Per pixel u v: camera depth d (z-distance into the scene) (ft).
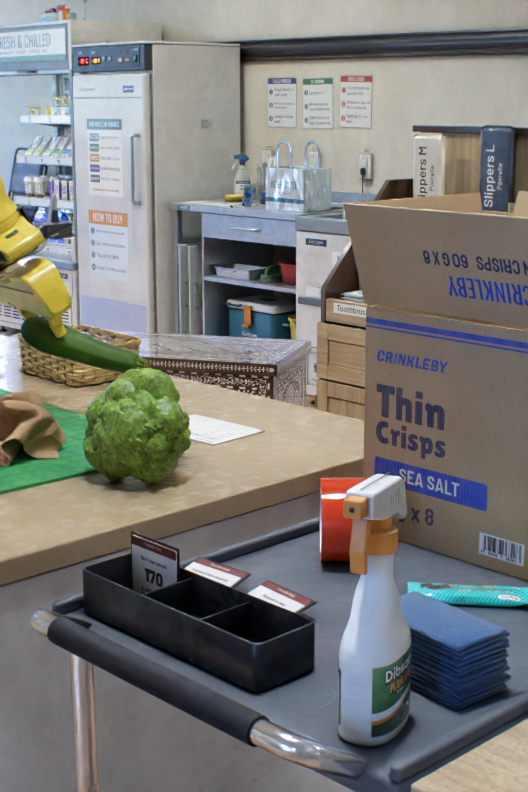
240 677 3.834
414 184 12.491
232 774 5.481
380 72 20.213
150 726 5.097
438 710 3.701
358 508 3.273
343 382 12.091
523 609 4.434
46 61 22.859
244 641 3.794
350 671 3.448
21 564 4.515
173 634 4.046
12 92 27.751
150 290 21.653
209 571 4.650
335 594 4.578
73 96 22.292
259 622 4.123
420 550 5.021
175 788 5.252
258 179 21.858
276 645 3.816
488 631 3.735
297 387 15.023
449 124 19.398
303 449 5.852
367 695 3.444
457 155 12.471
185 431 5.281
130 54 21.008
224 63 21.961
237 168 22.562
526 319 4.484
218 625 4.051
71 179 24.911
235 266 21.473
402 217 4.679
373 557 3.448
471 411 4.753
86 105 22.057
